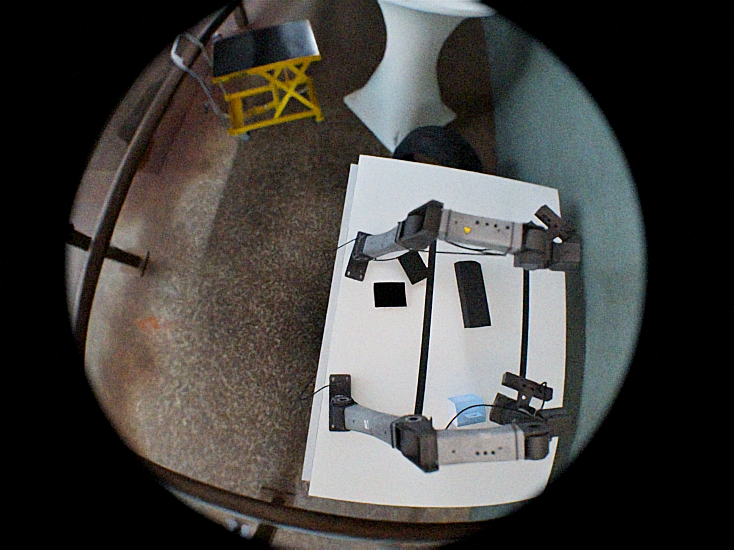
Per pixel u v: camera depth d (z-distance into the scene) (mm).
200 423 1564
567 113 1202
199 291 1767
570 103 1168
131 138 2065
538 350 900
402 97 1787
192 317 1724
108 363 1622
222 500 987
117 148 2042
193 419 1568
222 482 1477
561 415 483
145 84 2239
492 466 804
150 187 1951
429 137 1409
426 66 1590
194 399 1599
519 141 1718
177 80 1573
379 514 1457
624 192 831
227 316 1732
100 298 1731
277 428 1576
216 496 996
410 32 1316
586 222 1054
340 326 909
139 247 1831
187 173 1982
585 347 958
